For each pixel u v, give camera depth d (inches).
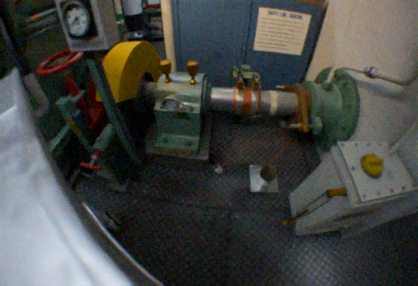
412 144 13.15
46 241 4.58
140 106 37.55
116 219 25.09
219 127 46.75
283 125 35.27
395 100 16.87
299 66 45.76
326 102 30.16
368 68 18.79
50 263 3.92
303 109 30.87
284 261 20.93
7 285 2.60
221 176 35.45
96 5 13.20
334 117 29.88
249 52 45.58
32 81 10.93
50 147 24.64
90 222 5.11
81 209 5.49
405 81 12.42
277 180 33.93
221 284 18.96
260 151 40.27
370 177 13.47
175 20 41.99
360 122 24.65
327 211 16.81
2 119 10.33
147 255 22.52
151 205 30.10
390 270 13.86
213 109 36.14
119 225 24.55
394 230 19.25
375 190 12.22
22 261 3.55
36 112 12.14
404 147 14.40
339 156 17.15
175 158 35.73
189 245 24.38
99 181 33.19
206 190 32.96
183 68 51.55
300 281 17.61
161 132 35.80
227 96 34.66
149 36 85.25
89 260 2.44
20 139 8.87
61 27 25.46
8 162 7.26
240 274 20.11
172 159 35.93
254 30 41.38
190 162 35.63
